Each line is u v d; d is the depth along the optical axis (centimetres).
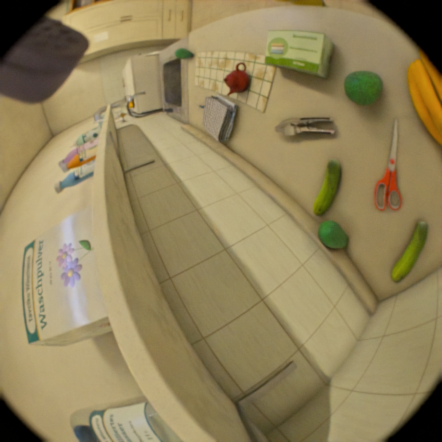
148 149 69.1
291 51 16.8
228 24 23.2
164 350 10.7
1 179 39.8
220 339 25.9
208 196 49.0
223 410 10.1
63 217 42.3
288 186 47.7
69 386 12.1
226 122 53.0
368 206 25.5
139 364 7.2
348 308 28.1
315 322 27.2
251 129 49.4
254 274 34.6
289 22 11.9
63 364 15.5
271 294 31.8
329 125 25.9
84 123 149.0
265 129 44.2
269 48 19.8
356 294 29.6
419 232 12.1
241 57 31.8
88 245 18.3
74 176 33.7
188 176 55.0
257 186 53.5
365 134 19.0
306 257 37.5
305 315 28.5
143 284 17.8
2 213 41.4
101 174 19.3
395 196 17.9
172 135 80.1
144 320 11.1
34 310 10.6
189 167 58.7
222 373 21.6
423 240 11.1
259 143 49.7
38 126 94.3
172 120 100.9
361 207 27.5
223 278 33.8
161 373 7.1
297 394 17.1
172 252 37.0
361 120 18.1
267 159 50.3
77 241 18.4
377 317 21.9
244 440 5.3
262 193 51.4
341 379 14.9
